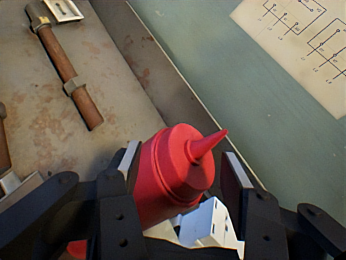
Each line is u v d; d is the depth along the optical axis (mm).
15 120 241
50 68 317
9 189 187
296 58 294
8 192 185
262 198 86
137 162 120
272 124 309
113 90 359
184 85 355
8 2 358
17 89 267
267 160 310
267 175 310
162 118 377
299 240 76
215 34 363
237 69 340
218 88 357
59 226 78
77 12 428
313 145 280
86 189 88
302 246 76
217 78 358
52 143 247
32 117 254
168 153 140
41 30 335
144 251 54
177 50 404
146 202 141
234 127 339
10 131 231
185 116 352
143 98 387
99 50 409
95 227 68
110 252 53
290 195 293
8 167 195
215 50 362
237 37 342
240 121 334
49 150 240
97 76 360
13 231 60
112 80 374
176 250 62
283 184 298
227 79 349
